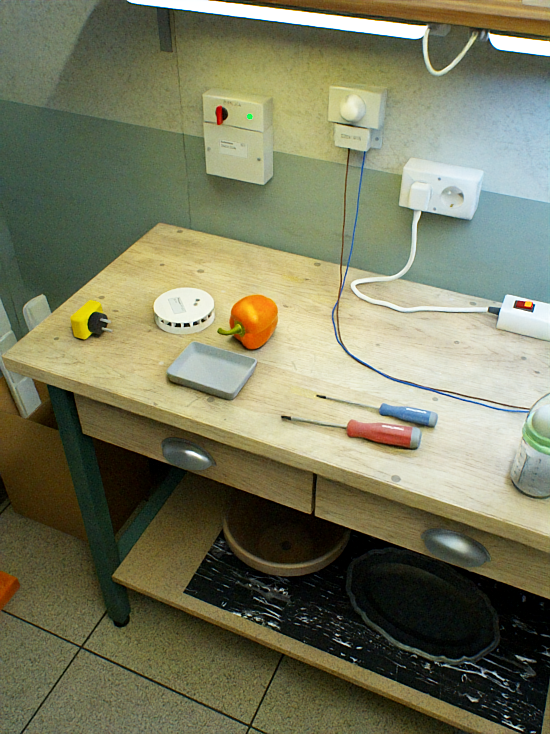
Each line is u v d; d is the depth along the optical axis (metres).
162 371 1.147
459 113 1.147
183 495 1.758
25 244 1.763
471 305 1.293
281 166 1.338
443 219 1.266
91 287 1.332
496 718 1.348
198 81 1.306
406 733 1.539
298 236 1.415
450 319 1.260
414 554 1.610
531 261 1.244
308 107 1.247
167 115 1.376
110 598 1.647
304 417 1.068
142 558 1.617
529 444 0.899
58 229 1.684
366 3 0.878
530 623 1.498
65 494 1.808
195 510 1.723
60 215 1.654
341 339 1.210
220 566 1.601
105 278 1.355
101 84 1.396
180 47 1.281
